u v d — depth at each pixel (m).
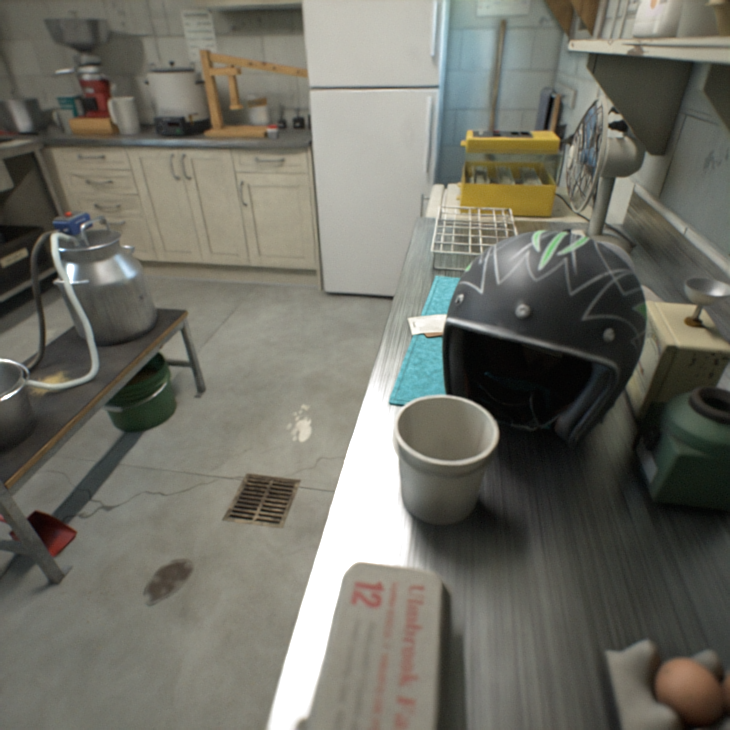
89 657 1.262
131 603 1.383
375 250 2.796
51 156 2.905
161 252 3.155
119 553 1.520
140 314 1.782
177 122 2.720
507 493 0.582
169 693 1.188
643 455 0.594
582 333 0.501
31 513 1.574
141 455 1.885
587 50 0.992
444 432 0.590
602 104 1.043
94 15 2.943
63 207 3.091
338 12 2.175
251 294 3.093
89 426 2.035
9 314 2.914
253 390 2.229
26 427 1.343
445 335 0.635
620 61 1.092
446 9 2.276
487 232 1.381
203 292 3.130
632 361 0.551
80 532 1.589
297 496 1.701
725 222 0.894
